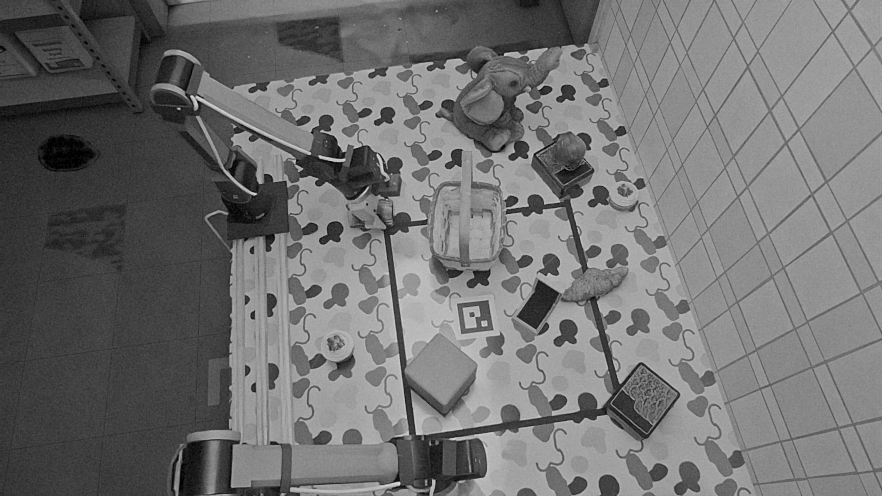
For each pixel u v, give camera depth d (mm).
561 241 1265
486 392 1124
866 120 684
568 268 1237
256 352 1143
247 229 1256
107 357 1935
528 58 1495
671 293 1210
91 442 1816
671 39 1115
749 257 960
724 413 1102
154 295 2030
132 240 2126
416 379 1011
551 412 1107
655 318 1186
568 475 1057
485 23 2581
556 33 2550
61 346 1953
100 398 1876
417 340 1171
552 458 1071
